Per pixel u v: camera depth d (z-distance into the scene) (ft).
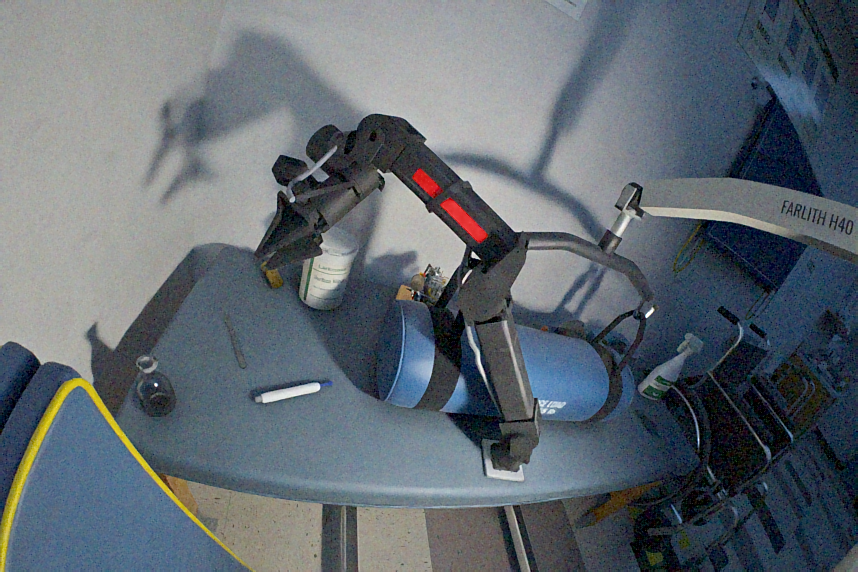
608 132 2.611
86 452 0.441
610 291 3.773
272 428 1.573
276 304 2.324
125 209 1.488
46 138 0.704
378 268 3.167
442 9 1.927
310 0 1.760
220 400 1.559
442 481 1.702
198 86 1.845
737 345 3.044
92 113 0.938
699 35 2.027
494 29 2.045
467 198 1.296
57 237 0.948
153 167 1.668
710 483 3.805
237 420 1.517
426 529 2.990
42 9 0.346
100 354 1.456
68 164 0.898
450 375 1.814
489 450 1.954
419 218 2.918
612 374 2.302
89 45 0.712
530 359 2.060
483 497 1.740
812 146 2.736
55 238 0.935
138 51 1.060
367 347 2.349
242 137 2.265
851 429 8.110
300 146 2.397
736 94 2.373
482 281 1.353
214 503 2.373
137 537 0.561
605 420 2.442
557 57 2.199
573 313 3.900
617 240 1.725
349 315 2.552
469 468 1.832
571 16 1.990
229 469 1.305
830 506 5.253
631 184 1.600
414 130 1.389
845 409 8.900
